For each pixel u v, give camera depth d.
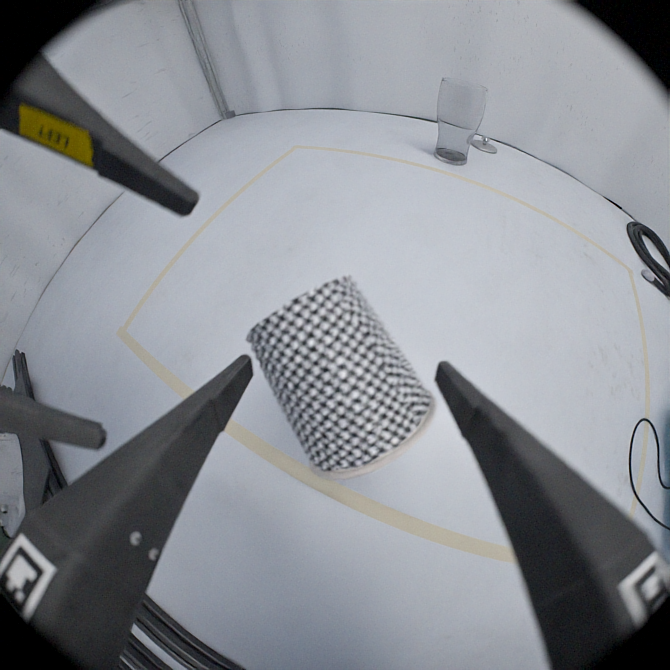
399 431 0.075
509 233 0.271
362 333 0.078
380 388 0.076
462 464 0.176
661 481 0.097
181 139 0.573
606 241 0.261
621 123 0.153
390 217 0.293
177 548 0.159
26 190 0.219
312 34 0.320
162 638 0.089
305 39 0.337
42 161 0.220
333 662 0.104
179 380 0.230
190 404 0.059
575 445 0.162
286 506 0.176
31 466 0.157
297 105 0.552
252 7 0.239
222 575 0.149
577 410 0.175
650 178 0.187
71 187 0.341
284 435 0.201
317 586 0.144
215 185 0.385
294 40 0.341
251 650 0.110
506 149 0.388
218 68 0.450
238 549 0.161
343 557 0.155
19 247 0.263
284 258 0.279
